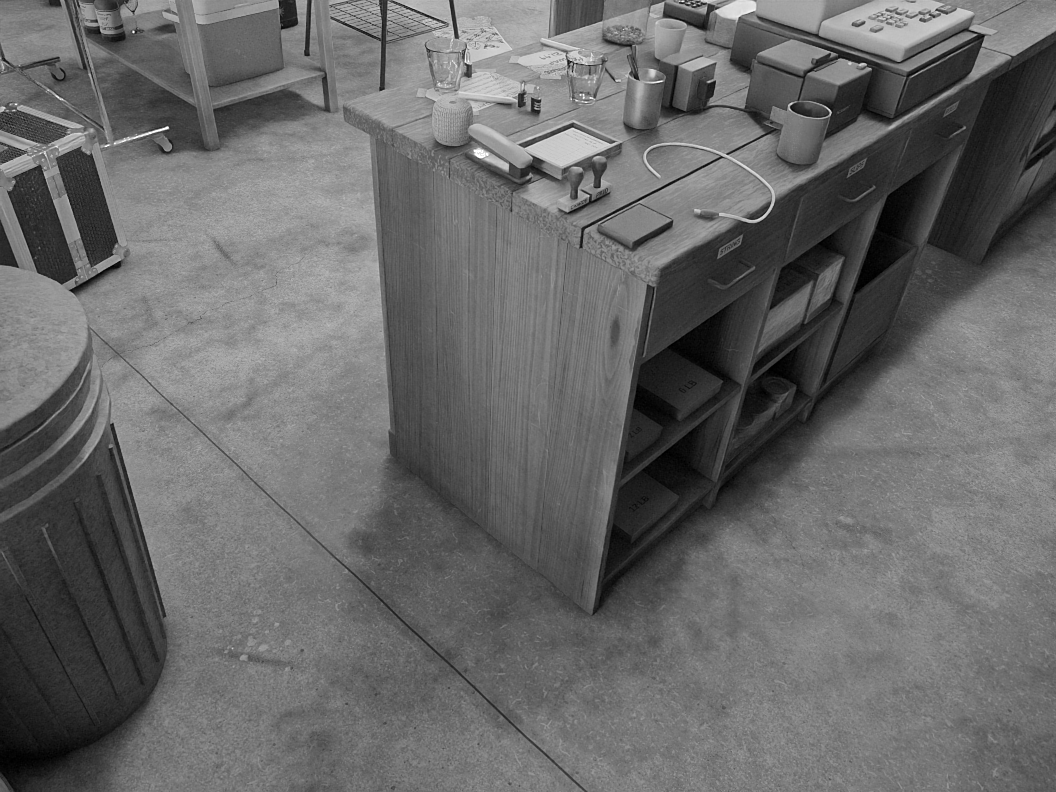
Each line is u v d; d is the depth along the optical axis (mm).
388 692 1831
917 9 1978
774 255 1741
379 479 2281
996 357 2840
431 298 1868
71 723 1639
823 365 2403
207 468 2275
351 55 4455
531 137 1632
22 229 2556
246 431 2385
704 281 1561
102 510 1466
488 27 4874
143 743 1720
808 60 1749
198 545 2088
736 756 1771
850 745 1803
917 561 2180
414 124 1695
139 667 1707
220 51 3563
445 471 2177
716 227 1465
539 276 1588
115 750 1706
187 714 1770
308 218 3238
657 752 1767
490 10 5098
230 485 2236
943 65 1901
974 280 3185
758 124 1790
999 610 2082
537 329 1662
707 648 1957
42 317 1352
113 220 2833
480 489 2095
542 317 1635
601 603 2031
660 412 1908
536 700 1837
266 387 2524
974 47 1993
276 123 3818
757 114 1812
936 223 3306
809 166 1659
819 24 1889
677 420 1892
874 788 1738
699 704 1853
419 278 1865
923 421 2581
